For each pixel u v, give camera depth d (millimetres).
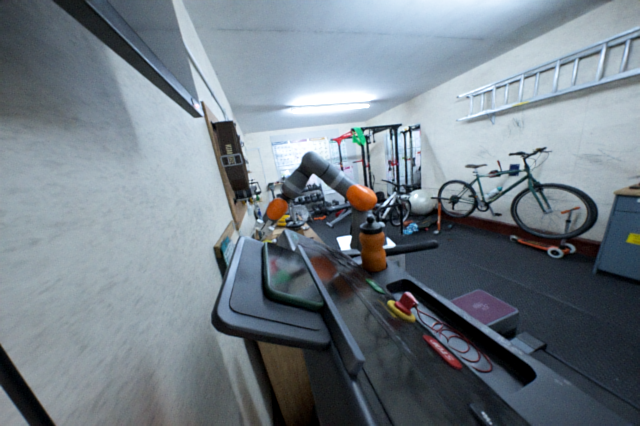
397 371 171
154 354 281
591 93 1716
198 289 477
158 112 476
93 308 209
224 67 1717
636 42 1451
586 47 1602
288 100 2825
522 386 261
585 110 1771
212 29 1253
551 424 202
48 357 159
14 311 146
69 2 126
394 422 119
